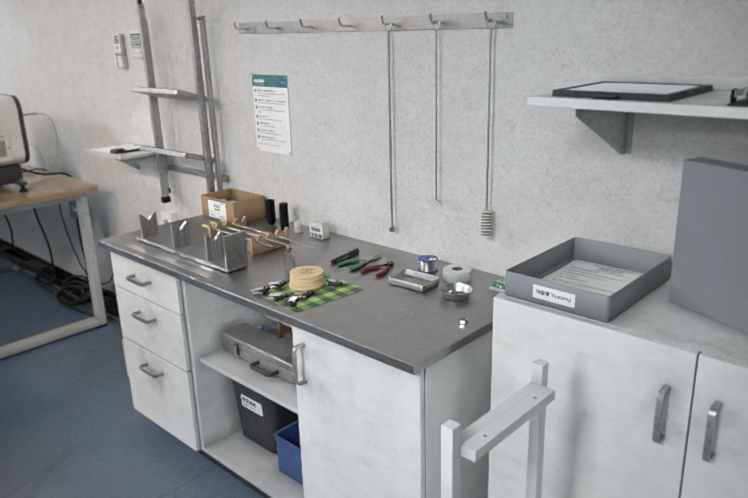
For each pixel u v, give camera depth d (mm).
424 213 2182
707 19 1488
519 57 1820
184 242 2347
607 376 1414
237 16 2585
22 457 2593
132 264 2430
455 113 2006
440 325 1710
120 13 3161
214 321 2367
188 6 2626
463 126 1997
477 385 1752
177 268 2178
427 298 1881
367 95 2227
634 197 1696
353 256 2241
